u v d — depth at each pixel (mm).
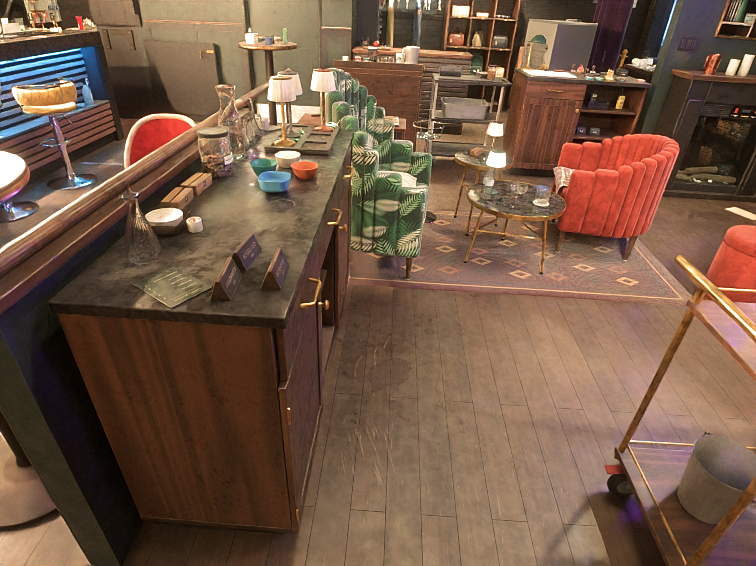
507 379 2071
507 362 2169
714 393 2043
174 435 1141
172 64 5408
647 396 1389
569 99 4067
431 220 3476
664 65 3937
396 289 2669
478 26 6813
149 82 5591
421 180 2988
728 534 1290
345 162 2019
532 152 4339
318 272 1423
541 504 1556
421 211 2402
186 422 1112
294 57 5440
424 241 3198
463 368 2122
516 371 2119
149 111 5778
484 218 3581
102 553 1285
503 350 2243
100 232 1110
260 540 1415
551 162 4380
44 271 932
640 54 6758
